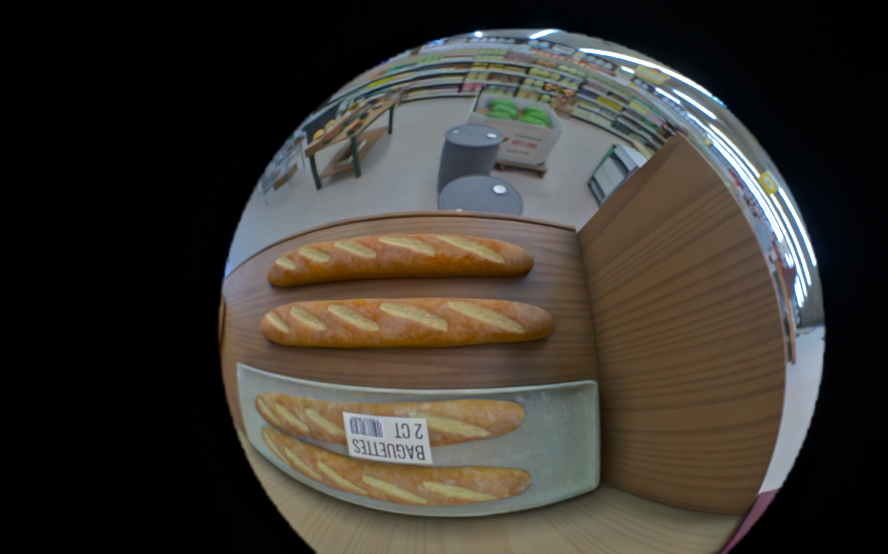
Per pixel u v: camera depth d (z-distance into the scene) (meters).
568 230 0.400
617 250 0.302
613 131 3.608
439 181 1.641
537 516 0.228
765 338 0.097
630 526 0.156
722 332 0.150
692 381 0.185
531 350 0.325
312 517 0.067
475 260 0.288
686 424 0.182
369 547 0.087
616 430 0.297
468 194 1.089
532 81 2.276
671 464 0.187
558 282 0.363
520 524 0.208
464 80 2.049
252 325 0.154
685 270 0.193
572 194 2.370
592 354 0.353
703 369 0.172
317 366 0.221
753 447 0.084
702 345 0.175
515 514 0.237
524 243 0.361
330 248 0.216
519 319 0.283
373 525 0.138
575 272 0.378
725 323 0.147
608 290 0.328
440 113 2.233
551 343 0.336
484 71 1.822
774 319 0.085
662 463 0.201
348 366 0.241
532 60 1.518
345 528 0.097
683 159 0.146
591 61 3.094
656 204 0.215
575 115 3.275
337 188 1.494
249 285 0.149
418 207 1.758
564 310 0.355
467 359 0.296
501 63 1.595
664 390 0.223
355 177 1.591
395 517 0.180
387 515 0.178
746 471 0.078
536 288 0.348
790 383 0.268
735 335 0.134
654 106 2.395
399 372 0.264
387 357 0.263
